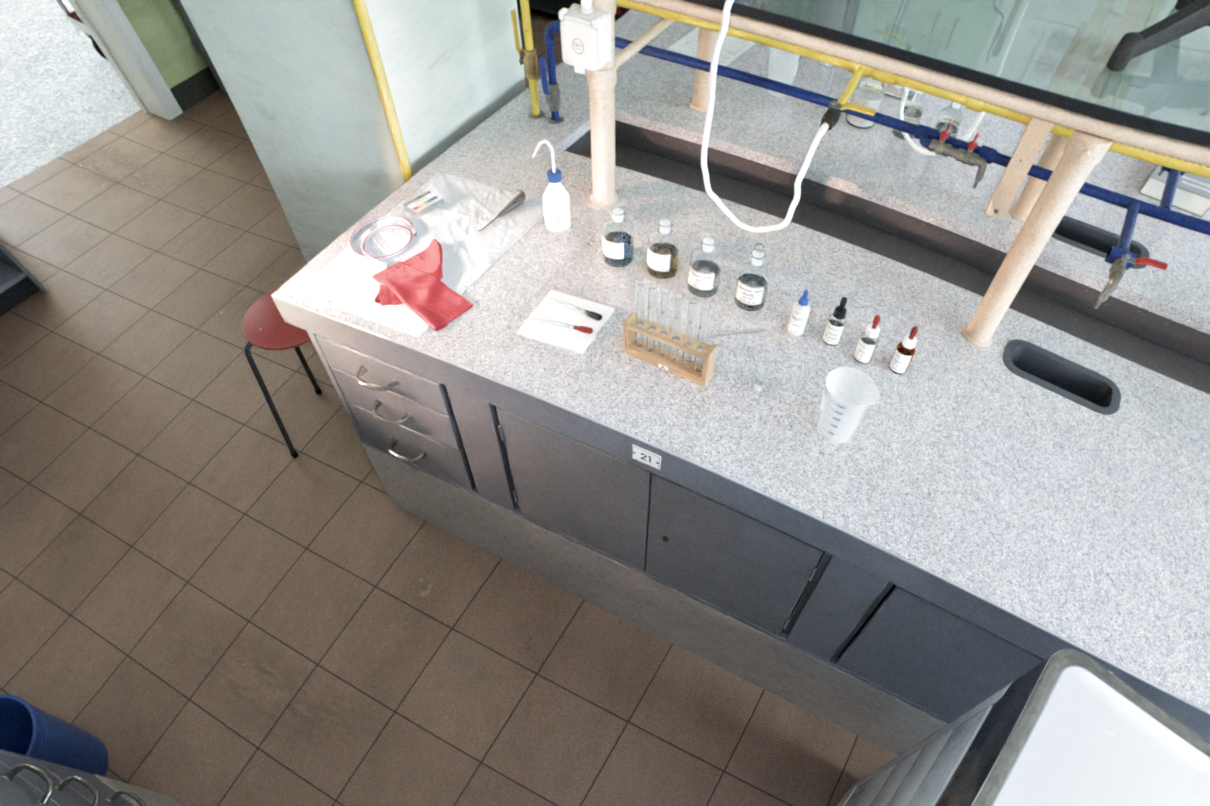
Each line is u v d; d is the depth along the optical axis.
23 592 2.036
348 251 1.445
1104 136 0.957
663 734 1.898
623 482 1.414
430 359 1.317
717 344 1.327
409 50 1.441
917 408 1.274
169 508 2.180
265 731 1.869
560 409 1.257
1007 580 1.119
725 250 1.459
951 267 1.621
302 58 1.445
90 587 2.049
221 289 2.652
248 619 2.013
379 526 2.158
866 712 1.757
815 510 1.165
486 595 2.063
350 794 1.805
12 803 0.956
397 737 1.875
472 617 2.032
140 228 2.832
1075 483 1.214
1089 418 1.287
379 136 1.541
